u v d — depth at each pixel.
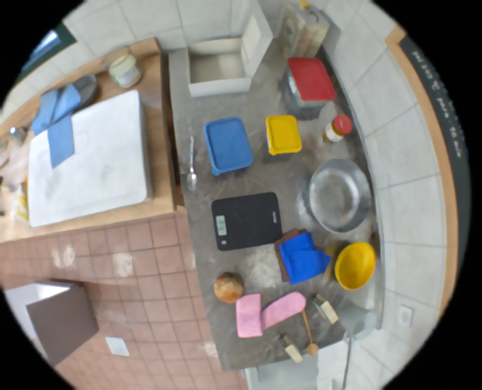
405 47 0.319
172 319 1.559
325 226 0.664
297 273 0.714
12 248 1.583
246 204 0.744
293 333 0.717
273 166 0.774
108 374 1.472
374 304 0.718
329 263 0.743
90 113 0.666
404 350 0.451
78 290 1.454
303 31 0.586
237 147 0.705
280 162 0.776
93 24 0.498
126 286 1.580
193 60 0.815
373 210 0.727
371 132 0.673
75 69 0.695
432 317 0.354
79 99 0.698
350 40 0.572
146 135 0.753
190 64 0.813
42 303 0.946
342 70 0.720
